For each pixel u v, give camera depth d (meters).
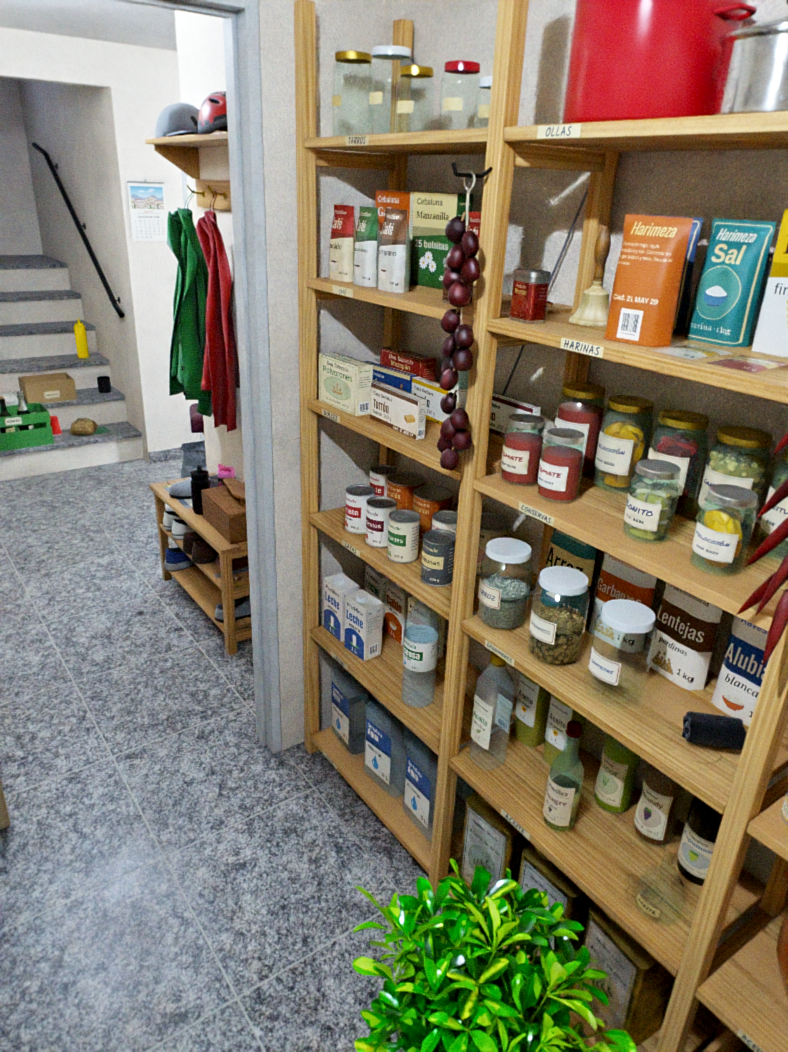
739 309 1.130
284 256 1.813
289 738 2.404
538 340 1.226
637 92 1.038
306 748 2.402
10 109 5.520
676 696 1.358
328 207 1.834
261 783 2.268
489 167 1.227
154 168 4.191
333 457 2.111
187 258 2.881
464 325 1.288
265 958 1.756
